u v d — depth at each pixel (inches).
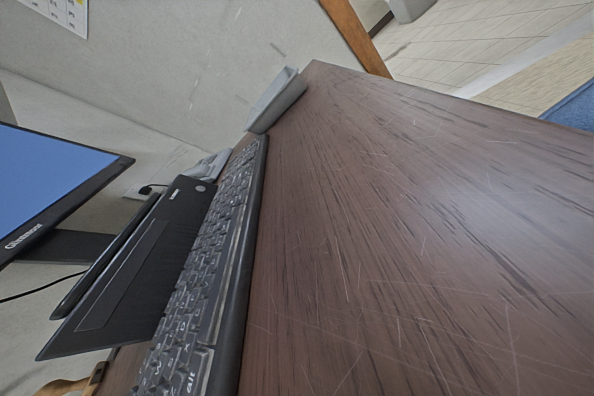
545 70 24.50
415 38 52.93
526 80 25.56
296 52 22.77
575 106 9.12
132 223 10.07
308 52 22.86
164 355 4.65
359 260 2.96
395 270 2.50
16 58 21.26
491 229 2.02
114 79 23.98
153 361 5.16
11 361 11.08
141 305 7.12
